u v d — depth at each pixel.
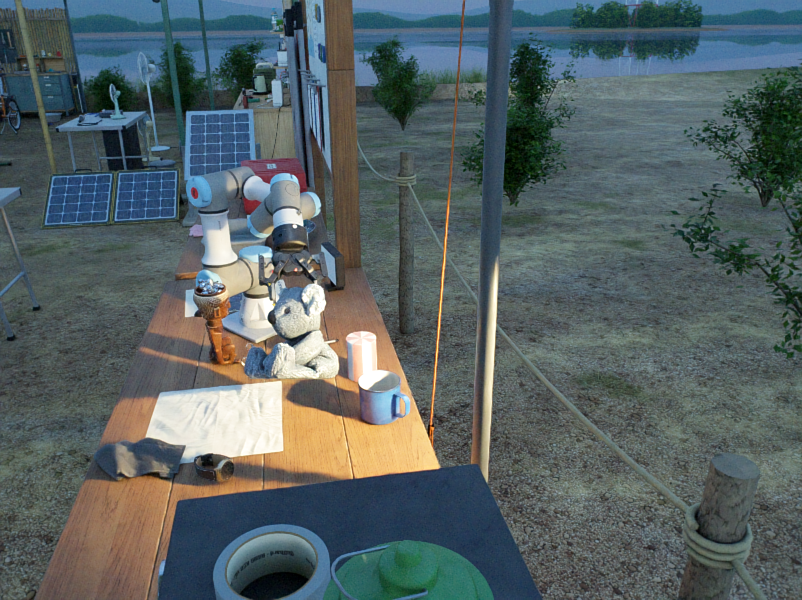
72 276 4.422
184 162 5.505
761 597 0.942
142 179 5.880
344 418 1.369
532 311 3.782
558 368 3.144
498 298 3.970
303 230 1.357
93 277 4.399
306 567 0.616
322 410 1.399
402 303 3.455
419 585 0.408
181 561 0.645
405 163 3.169
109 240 5.184
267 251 1.732
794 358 3.208
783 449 2.520
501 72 0.837
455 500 0.724
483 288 0.957
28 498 2.306
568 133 10.161
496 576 0.622
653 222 5.475
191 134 5.514
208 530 0.684
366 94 15.082
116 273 4.467
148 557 1.011
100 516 1.099
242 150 5.468
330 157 2.267
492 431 2.659
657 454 2.501
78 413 2.821
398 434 1.313
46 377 3.121
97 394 2.968
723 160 7.978
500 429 2.671
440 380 3.051
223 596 0.542
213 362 1.587
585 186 6.748
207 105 14.481
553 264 4.530
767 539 2.078
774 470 2.401
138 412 1.400
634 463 1.276
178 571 0.633
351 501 0.724
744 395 2.893
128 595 0.943
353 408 1.405
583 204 6.060
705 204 6.010
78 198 5.699
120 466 1.172
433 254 4.762
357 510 0.711
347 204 2.179
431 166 7.830
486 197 0.905
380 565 0.421
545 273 4.365
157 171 5.946
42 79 12.838
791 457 2.472
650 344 3.370
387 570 0.416
